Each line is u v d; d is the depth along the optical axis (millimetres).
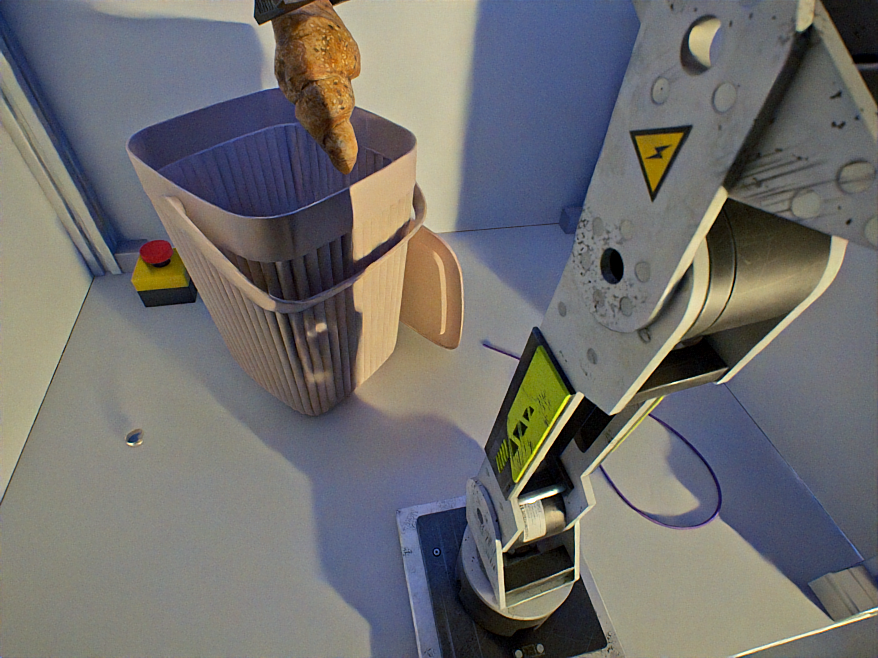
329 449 542
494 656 392
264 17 318
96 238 674
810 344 522
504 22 627
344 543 471
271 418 565
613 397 173
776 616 450
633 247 141
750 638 436
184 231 369
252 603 430
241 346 509
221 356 626
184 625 415
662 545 490
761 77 96
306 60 317
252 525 478
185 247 425
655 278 134
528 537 337
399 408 586
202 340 643
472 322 700
